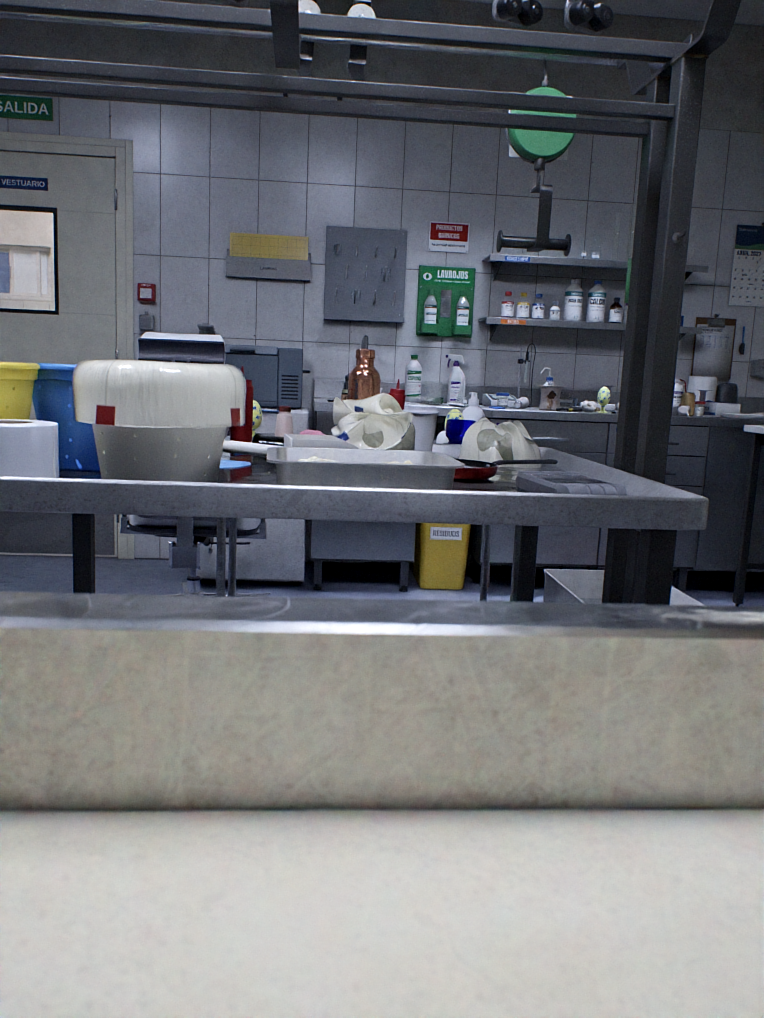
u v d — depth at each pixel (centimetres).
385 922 43.4
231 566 276.3
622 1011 38.0
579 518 133.9
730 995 39.2
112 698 52.0
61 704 51.8
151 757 52.8
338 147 433.9
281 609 55.3
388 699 53.5
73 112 420.9
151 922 42.6
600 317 443.6
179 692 52.3
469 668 53.6
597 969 40.6
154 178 429.0
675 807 56.4
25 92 166.7
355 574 446.7
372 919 43.6
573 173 445.7
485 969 40.3
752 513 400.3
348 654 52.8
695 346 464.9
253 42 422.4
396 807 54.7
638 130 177.0
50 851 48.4
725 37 154.6
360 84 159.3
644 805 56.2
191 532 318.3
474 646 53.4
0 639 50.8
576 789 55.6
